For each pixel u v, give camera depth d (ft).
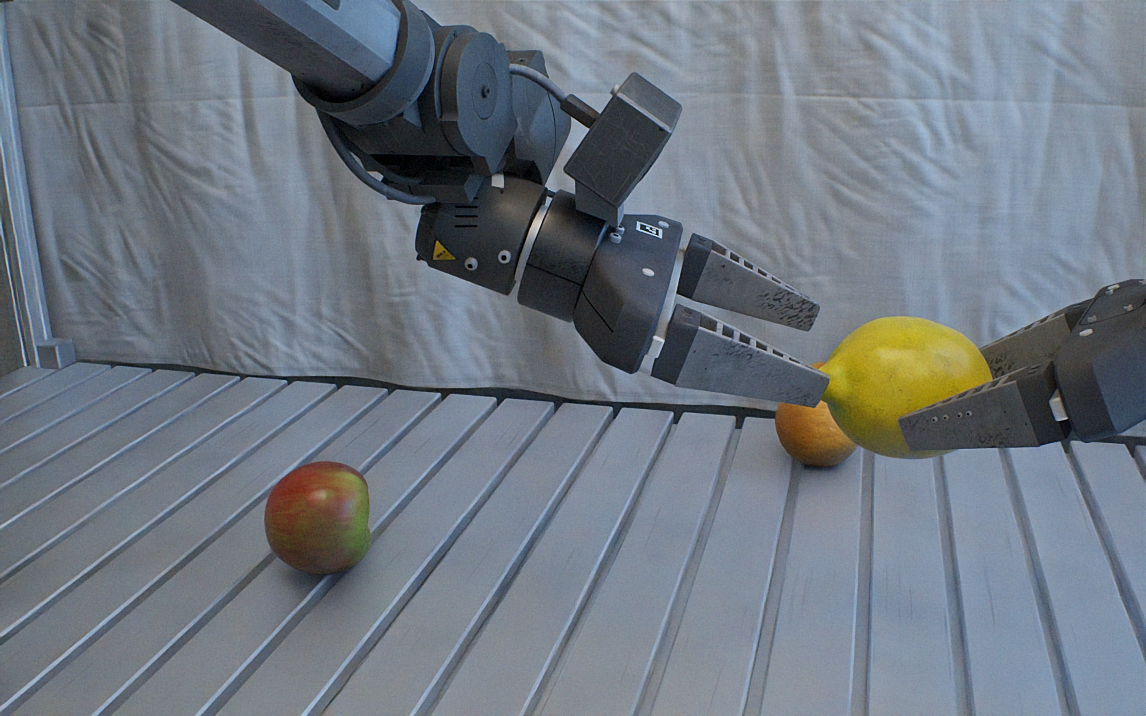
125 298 3.493
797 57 2.674
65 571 2.190
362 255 3.200
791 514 2.492
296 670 1.858
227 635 1.964
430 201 1.613
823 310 2.871
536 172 1.781
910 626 1.951
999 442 1.476
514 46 2.860
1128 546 2.195
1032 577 2.169
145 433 2.942
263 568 2.261
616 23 2.792
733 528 2.352
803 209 2.799
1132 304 1.457
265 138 3.164
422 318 3.196
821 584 2.111
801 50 2.665
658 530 2.353
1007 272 2.708
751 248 2.897
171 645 1.938
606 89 2.851
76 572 2.186
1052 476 2.548
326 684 1.819
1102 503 2.396
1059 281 2.701
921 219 2.705
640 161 1.552
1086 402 1.346
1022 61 2.545
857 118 2.668
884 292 2.788
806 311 1.873
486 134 1.541
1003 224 2.673
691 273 1.880
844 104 2.670
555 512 2.533
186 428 2.975
